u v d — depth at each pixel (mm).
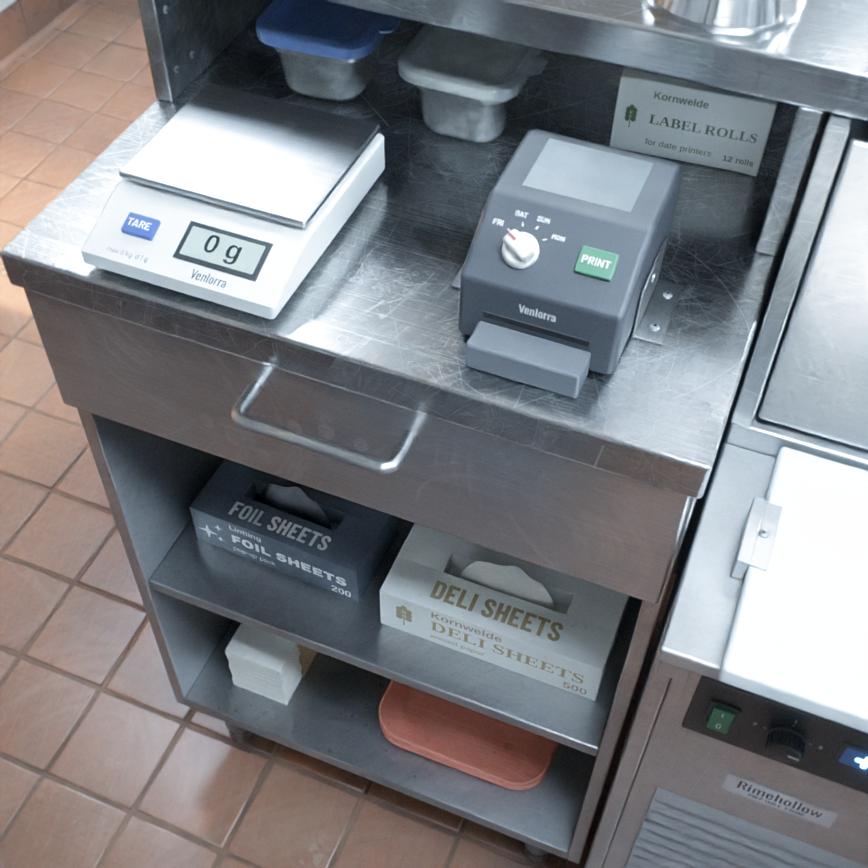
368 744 1617
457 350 914
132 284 963
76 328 1038
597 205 873
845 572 895
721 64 886
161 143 1000
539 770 1558
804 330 944
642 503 902
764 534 912
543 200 877
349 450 937
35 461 2185
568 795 1570
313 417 993
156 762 1779
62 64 3139
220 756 1787
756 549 905
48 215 1024
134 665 1893
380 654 1359
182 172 972
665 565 948
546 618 1309
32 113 2975
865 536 918
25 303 2485
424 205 1040
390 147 1101
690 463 839
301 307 946
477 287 877
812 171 891
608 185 890
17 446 2210
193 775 1766
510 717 1308
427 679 1337
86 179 1060
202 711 1669
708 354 915
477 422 900
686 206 1044
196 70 1171
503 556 1366
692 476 847
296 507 1411
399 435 963
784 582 888
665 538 923
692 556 930
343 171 976
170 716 1833
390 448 981
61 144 2886
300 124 1022
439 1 943
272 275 924
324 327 930
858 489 951
